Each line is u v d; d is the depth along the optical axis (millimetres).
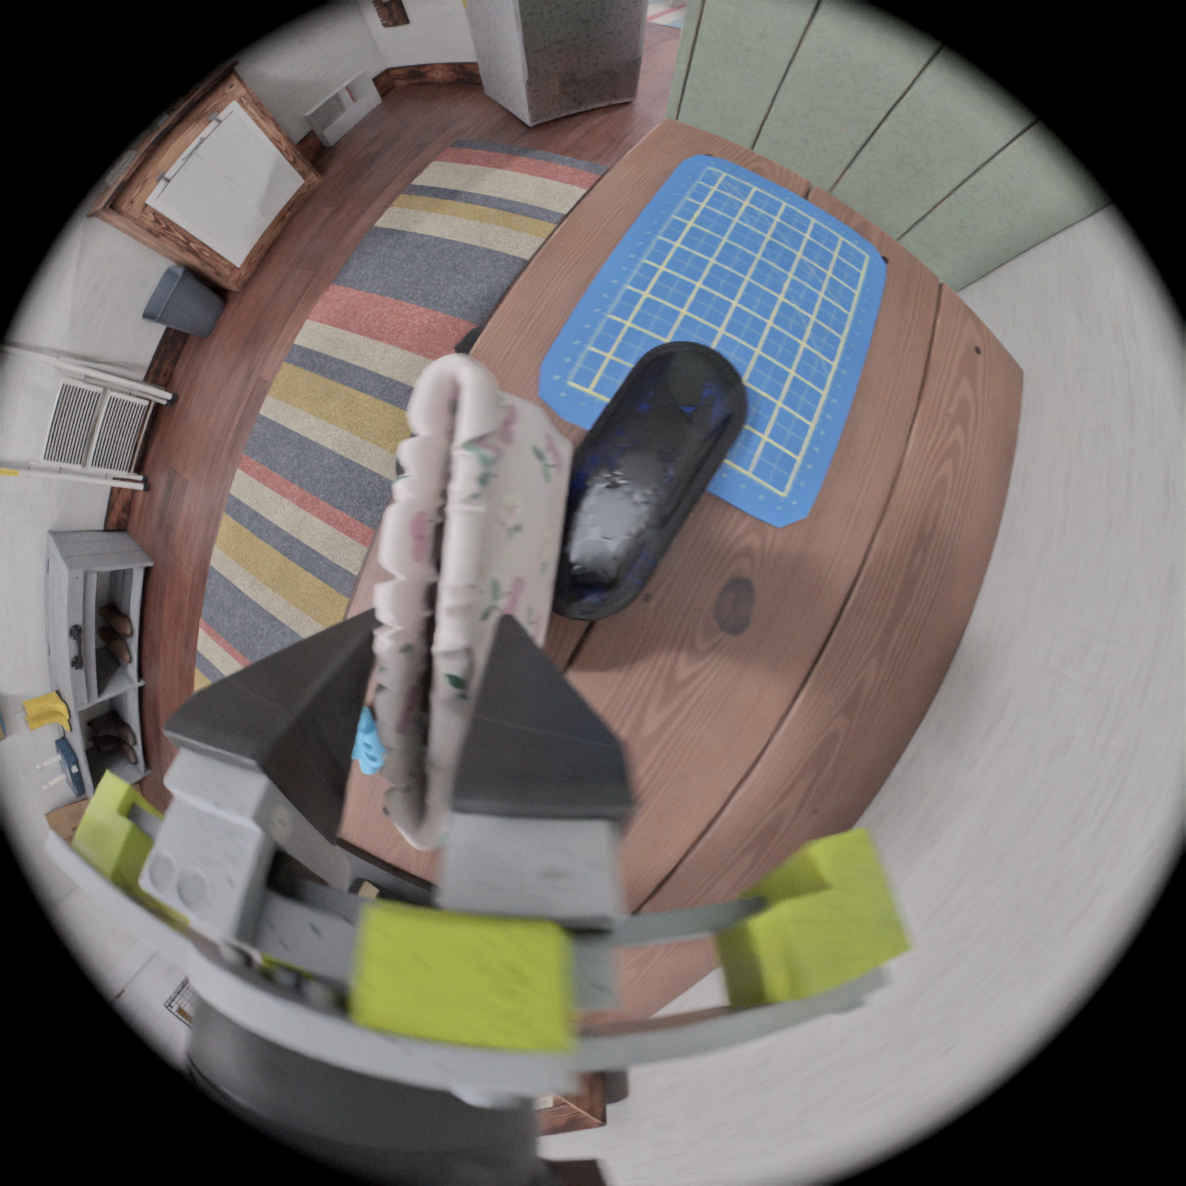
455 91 789
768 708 237
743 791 243
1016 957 67
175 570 1015
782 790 244
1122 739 76
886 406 215
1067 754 111
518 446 109
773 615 230
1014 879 103
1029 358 202
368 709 223
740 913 52
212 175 403
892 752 244
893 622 232
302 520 1009
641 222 196
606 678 232
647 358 182
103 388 602
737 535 224
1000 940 85
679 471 188
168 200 329
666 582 226
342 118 705
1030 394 203
